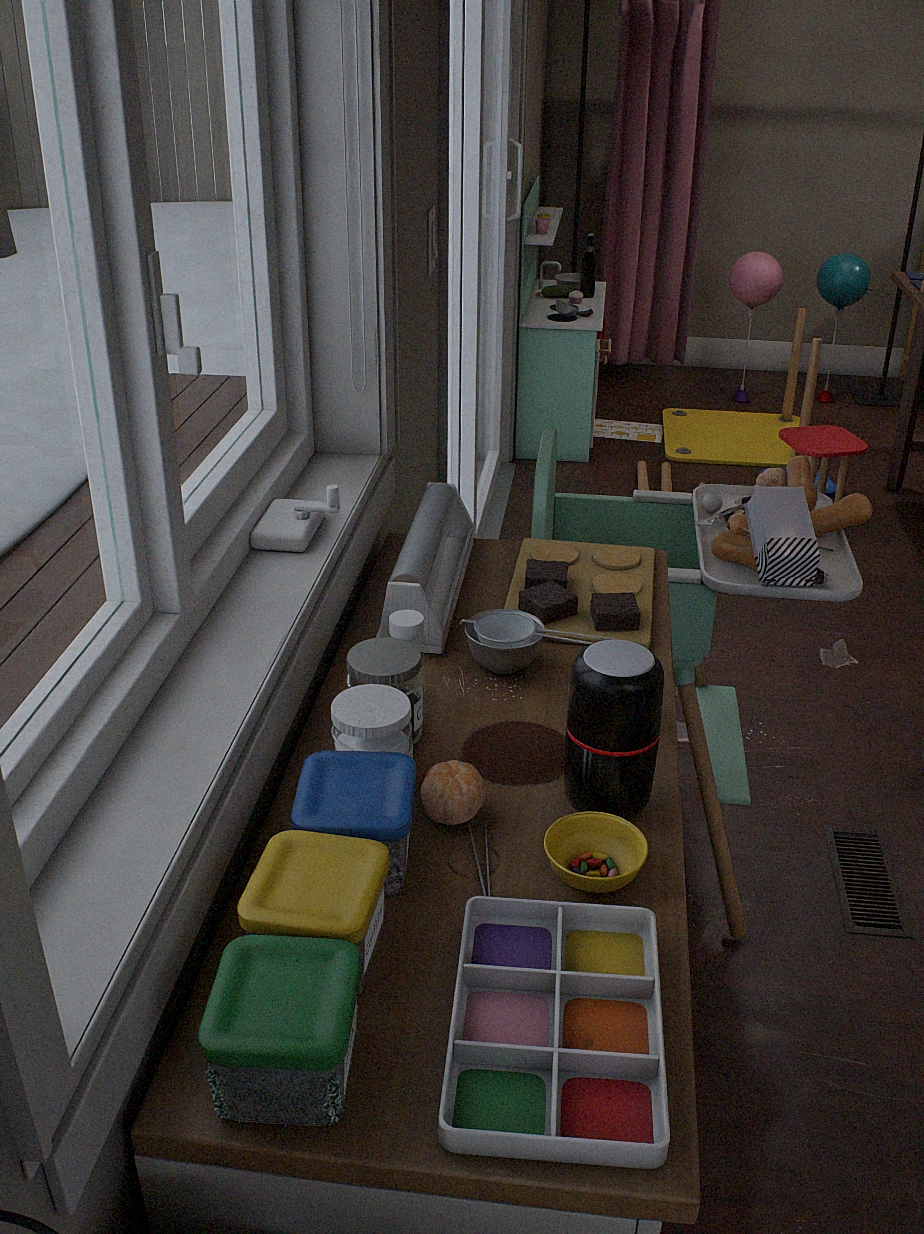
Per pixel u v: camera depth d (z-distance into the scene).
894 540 3.849
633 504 2.306
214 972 1.028
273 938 0.940
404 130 1.819
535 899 1.114
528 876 1.142
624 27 4.565
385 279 1.698
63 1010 0.844
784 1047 2.020
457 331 3.280
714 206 5.175
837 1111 1.902
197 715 1.184
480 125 3.010
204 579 1.354
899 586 3.558
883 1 4.695
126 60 1.026
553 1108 0.874
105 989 0.864
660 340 5.185
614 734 1.142
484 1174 0.855
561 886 1.130
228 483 1.508
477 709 1.400
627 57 4.709
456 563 1.710
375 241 1.661
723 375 5.408
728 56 4.874
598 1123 0.889
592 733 1.151
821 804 2.620
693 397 5.121
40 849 0.974
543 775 1.282
